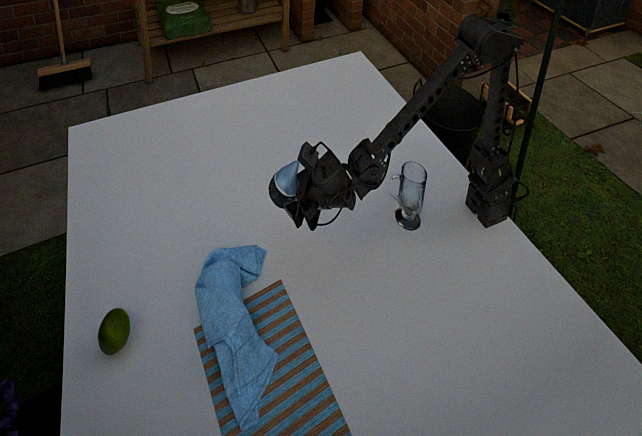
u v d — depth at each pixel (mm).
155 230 1366
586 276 2223
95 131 1689
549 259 2278
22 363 1869
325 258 1307
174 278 1252
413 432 1008
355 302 1213
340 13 4004
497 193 1345
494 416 1040
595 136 2970
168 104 1815
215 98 1850
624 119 3111
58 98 3118
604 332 1194
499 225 1417
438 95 1166
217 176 1531
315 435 992
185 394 1046
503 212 1414
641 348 1999
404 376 1086
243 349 1055
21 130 2875
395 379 1081
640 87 3395
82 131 1688
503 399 1065
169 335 1140
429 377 1088
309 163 1128
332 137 1690
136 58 3505
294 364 1092
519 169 2053
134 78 3307
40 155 2713
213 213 1416
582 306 1240
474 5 2995
